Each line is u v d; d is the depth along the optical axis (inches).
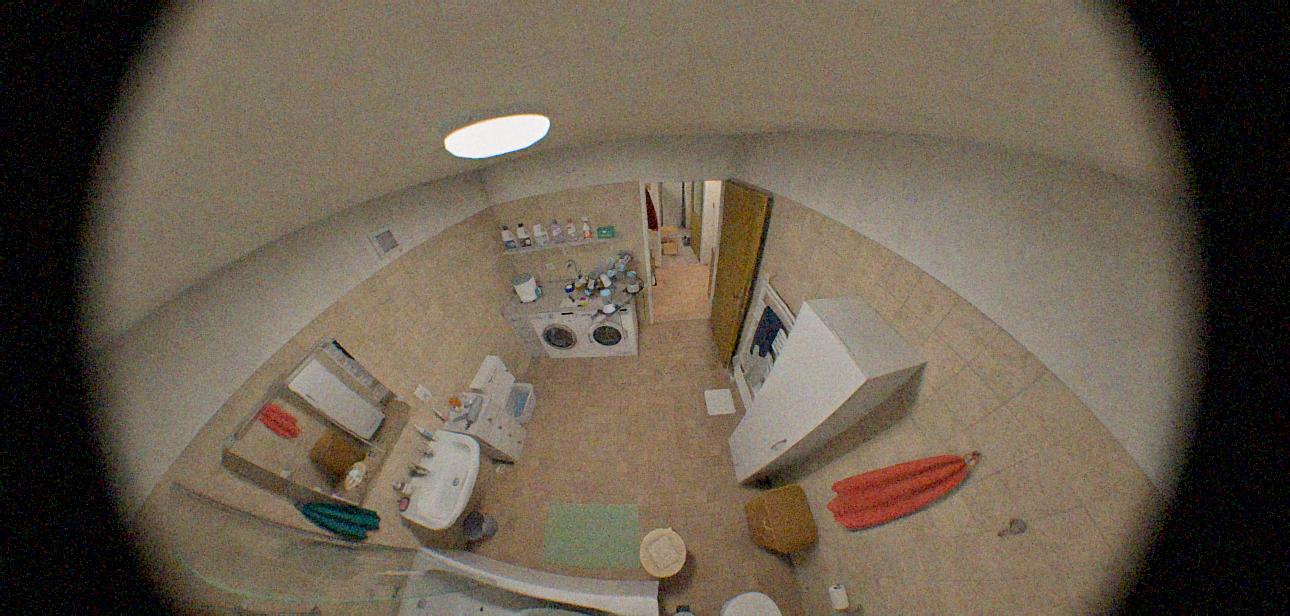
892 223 23.00
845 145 28.09
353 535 17.89
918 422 18.69
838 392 23.80
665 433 79.58
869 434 27.05
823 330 27.30
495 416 62.92
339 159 8.37
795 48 6.78
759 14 4.81
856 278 31.57
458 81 7.23
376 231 35.80
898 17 2.60
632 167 79.08
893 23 2.94
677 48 8.25
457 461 47.34
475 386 67.67
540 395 96.19
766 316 60.02
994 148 7.71
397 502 31.04
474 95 9.57
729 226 82.47
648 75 12.24
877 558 17.77
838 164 30.96
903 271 22.20
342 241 28.58
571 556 46.67
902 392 22.04
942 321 16.72
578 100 16.66
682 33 6.75
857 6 2.96
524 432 77.56
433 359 53.92
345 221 28.75
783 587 34.35
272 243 14.78
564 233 95.25
